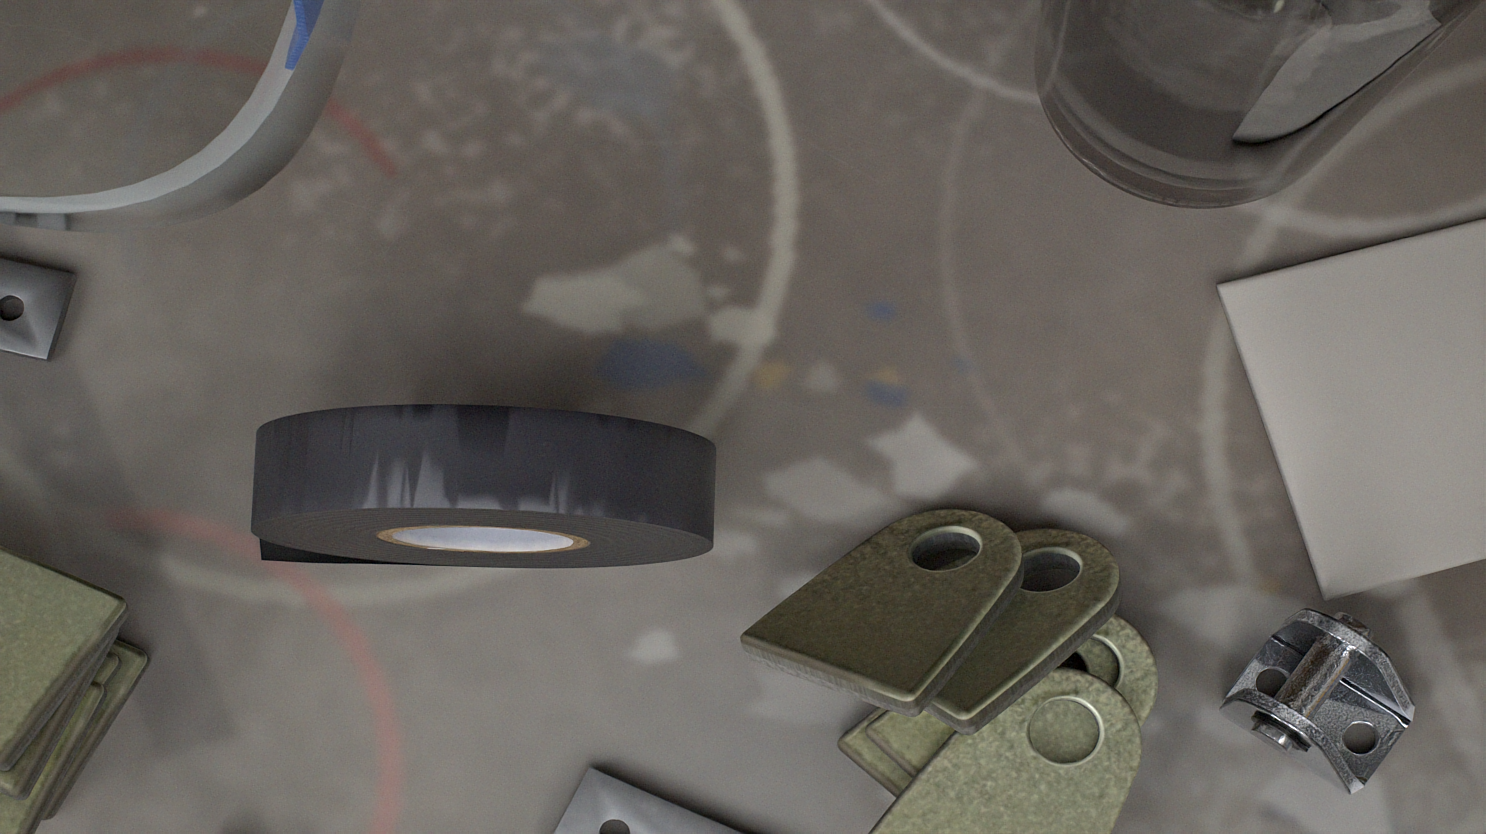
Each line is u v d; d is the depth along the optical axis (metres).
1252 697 0.555
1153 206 0.610
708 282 0.607
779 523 0.597
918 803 0.566
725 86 0.615
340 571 0.595
